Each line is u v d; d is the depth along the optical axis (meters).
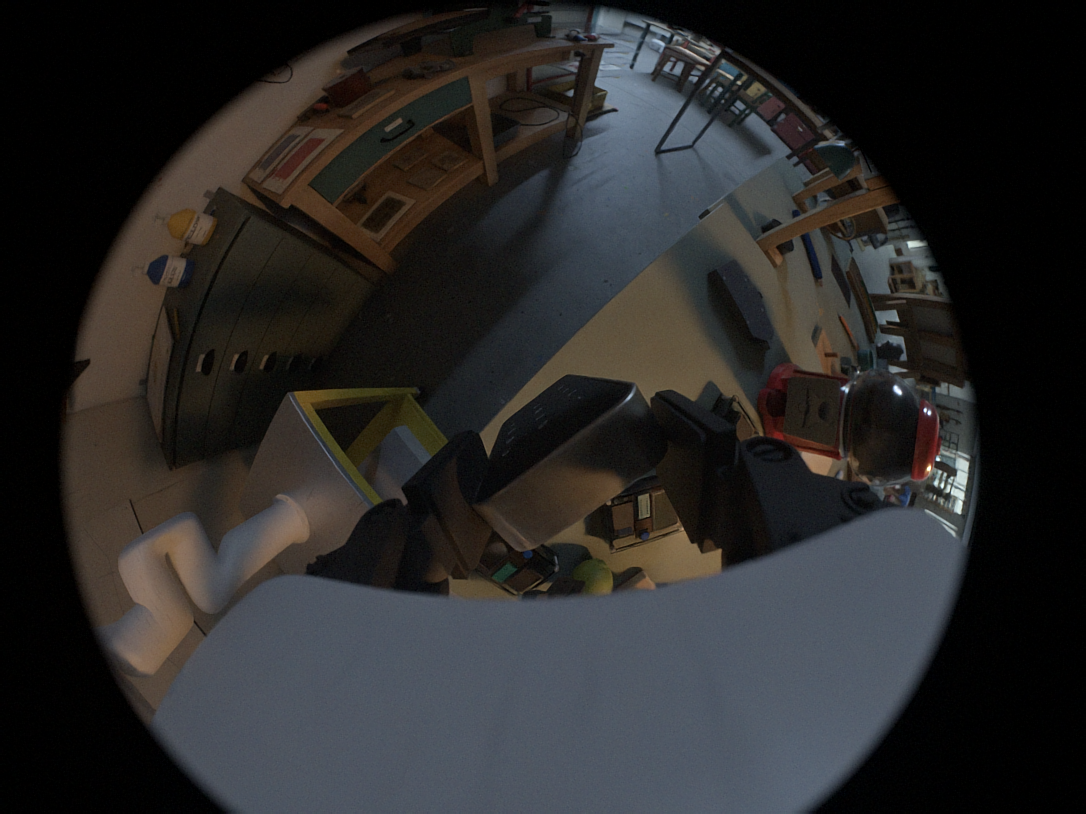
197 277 0.201
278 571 0.640
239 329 0.436
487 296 1.007
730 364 0.258
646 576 0.316
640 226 0.876
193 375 0.339
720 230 0.203
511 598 0.349
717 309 0.240
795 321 0.227
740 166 0.571
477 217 0.890
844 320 0.225
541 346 1.064
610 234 0.902
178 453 0.379
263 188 0.202
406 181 0.640
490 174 0.741
